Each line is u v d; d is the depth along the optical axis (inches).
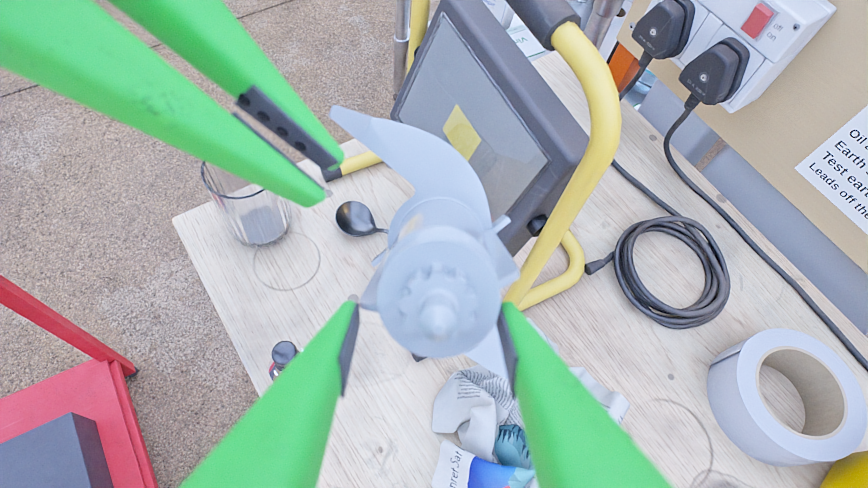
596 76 10.87
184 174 61.85
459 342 5.73
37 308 35.64
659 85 27.63
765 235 26.30
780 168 22.12
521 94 14.54
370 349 19.54
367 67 72.34
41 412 43.20
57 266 55.28
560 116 14.50
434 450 18.09
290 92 5.81
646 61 22.38
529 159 14.67
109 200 59.41
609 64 28.21
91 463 39.23
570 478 3.38
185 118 4.88
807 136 20.59
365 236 21.73
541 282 21.45
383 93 70.39
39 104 64.73
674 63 24.14
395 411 18.59
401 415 18.54
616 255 21.56
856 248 20.95
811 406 19.61
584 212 23.23
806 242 24.61
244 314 19.75
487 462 15.67
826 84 19.18
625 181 24.23
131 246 57.05
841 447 17.45
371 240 21.67
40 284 54.22
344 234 21.69
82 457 38.41
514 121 14.86
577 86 26.80
